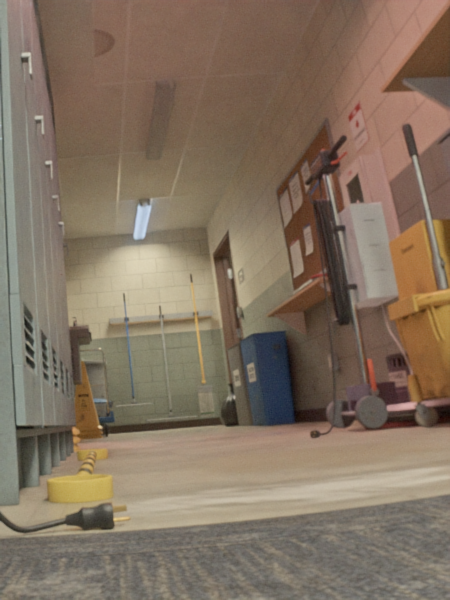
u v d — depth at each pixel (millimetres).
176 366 7400
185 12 3603
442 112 2388
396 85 2234
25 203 1227
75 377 4617
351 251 2392
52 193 2302
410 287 1930
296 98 4131
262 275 5419
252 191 5511
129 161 5701
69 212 6944
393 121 2820
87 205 6765
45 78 2493
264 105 4791
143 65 4150
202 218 7469
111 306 7642
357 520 543
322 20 3515
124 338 7527
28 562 499
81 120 4867
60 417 1729
